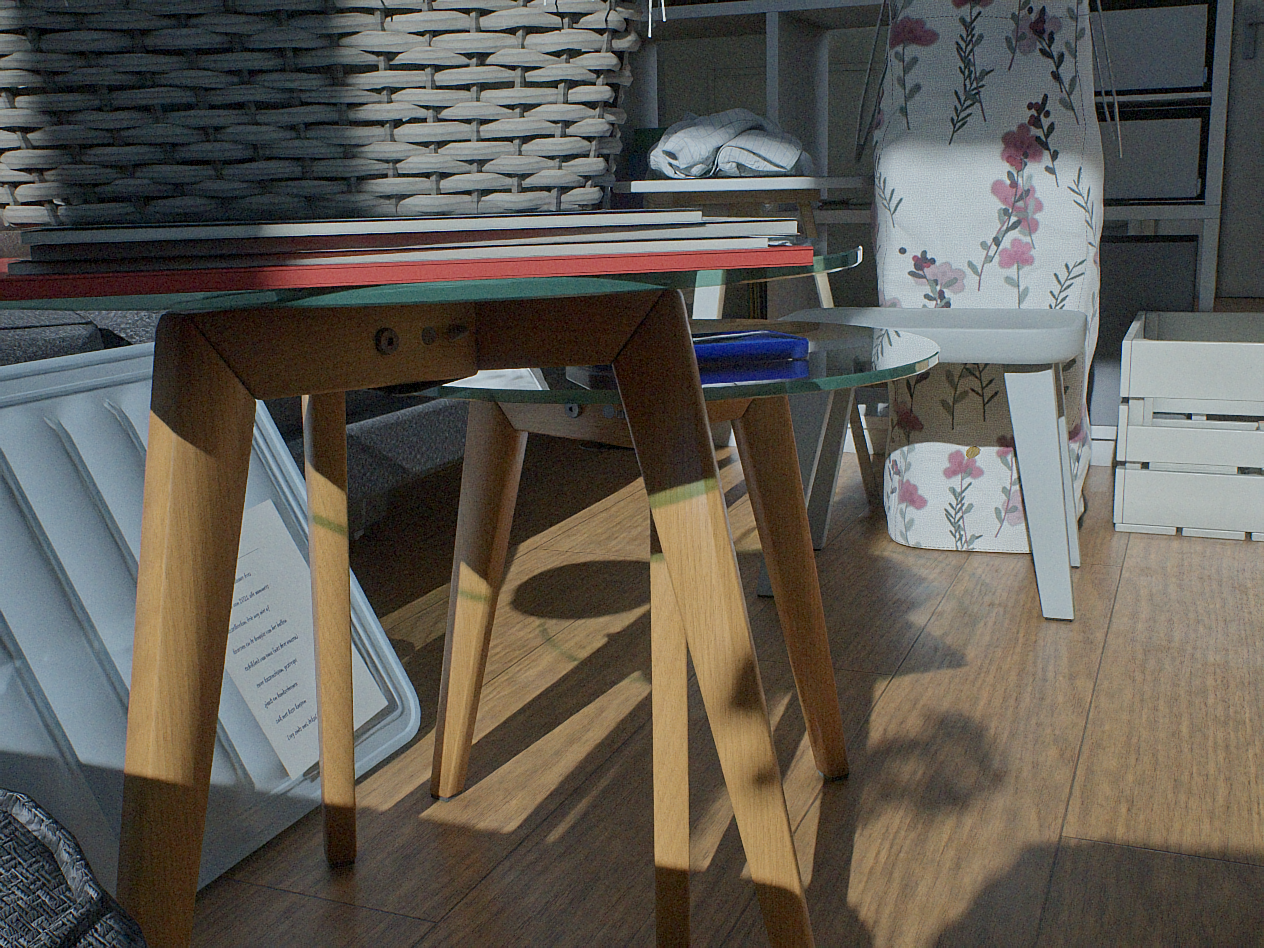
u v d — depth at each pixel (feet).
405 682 4.132
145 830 2.031
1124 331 7.519
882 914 3.069
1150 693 4.337
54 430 3.420
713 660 2.518
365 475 5.005
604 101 1.957
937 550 6.067
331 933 3.044
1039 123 5.562
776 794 2.555
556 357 2.442
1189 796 3.614
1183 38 7.246
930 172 5.717
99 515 3.421
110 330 4.055
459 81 1.756
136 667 2.046
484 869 3.314
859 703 4.311
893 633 4.970
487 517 3.409
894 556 5.987
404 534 6.574
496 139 1.819
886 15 8.219
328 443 2.865
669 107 12.365
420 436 5.344
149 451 2.029
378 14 1.712
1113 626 4.990
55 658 3.129
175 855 2.073
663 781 2.809
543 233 1.695
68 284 1.514
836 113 12.037
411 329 2.328
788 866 2.581
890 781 3.747
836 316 5.582
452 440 5.576
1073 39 5.515
